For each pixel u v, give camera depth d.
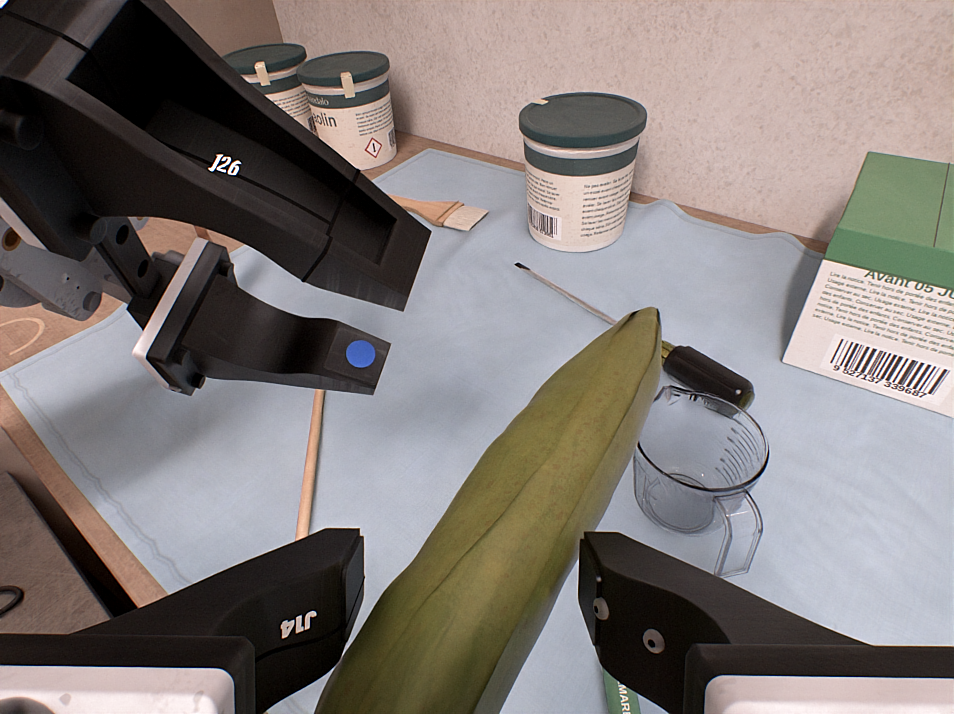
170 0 0.791
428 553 0.126
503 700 0.115
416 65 0.783
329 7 0.828
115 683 0.058
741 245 0.567
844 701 0.057
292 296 0.552
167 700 0.057
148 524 0.370
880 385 0.403
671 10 0.541
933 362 0.373
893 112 0.476
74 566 0.728
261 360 0.197
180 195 0.101
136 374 0.484
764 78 0.523
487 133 0.770
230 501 0.380
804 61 0.496
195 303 0.185
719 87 0.551
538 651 0.295
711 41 0.534
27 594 0.703
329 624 0.111
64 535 0.972
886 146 0.492
